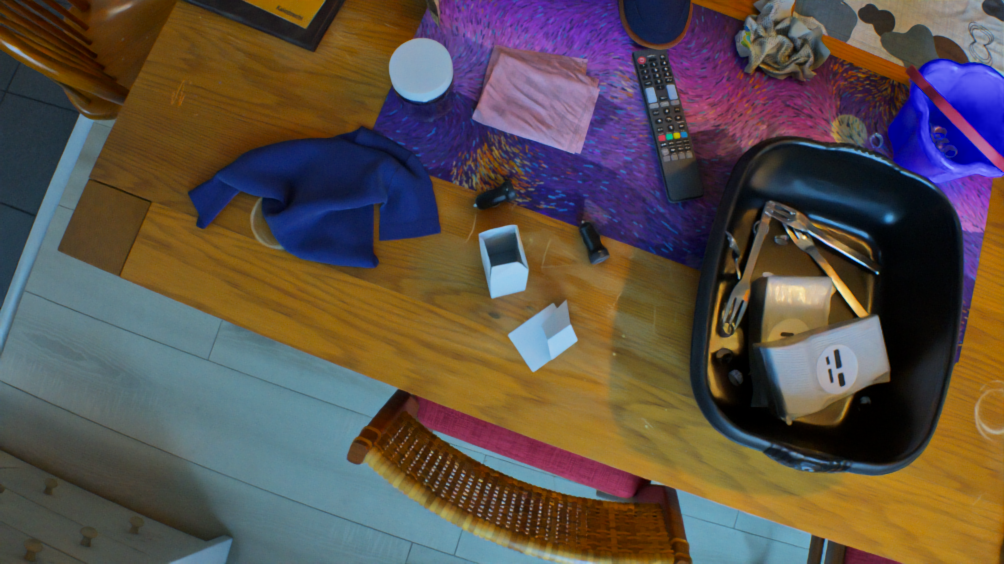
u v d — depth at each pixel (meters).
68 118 1.816
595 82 1.007
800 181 0.908
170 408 1.674
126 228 0.973
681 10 0.988
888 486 0.909
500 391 0.933
